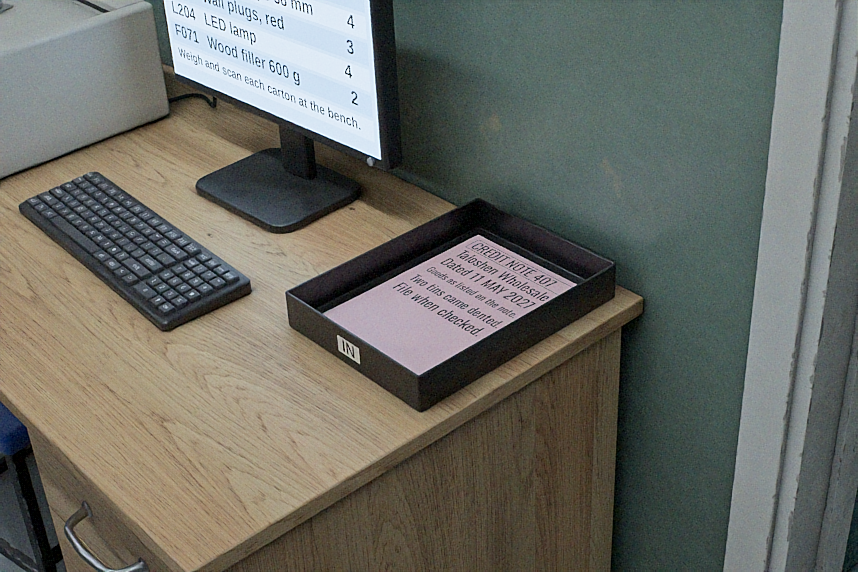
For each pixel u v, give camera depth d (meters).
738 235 1.431
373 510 1.397
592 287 1.547
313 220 1.793
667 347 1.595
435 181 1.834
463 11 1.640
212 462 1.361
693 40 1.369
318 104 1.713
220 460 1.363
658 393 1.643
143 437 1.403
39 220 1.814
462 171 1.776
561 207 1.645
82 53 1.963
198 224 1.806
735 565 1.636
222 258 1.722
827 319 1.389
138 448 1.387
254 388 1.470
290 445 1.379
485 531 1.564
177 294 1.611
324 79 1.680
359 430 1.394
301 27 1.669
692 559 1.722
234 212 1.821
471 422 1.458
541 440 1.571
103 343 1.564
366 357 1.457
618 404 1.714
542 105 1.596
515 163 1.681
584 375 1.581
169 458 1.370
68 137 2.003
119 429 1.417
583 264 1.608
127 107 2.055
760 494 1.548
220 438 1.395
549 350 1.503
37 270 1.722
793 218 1.343
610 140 1.528
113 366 1.521
